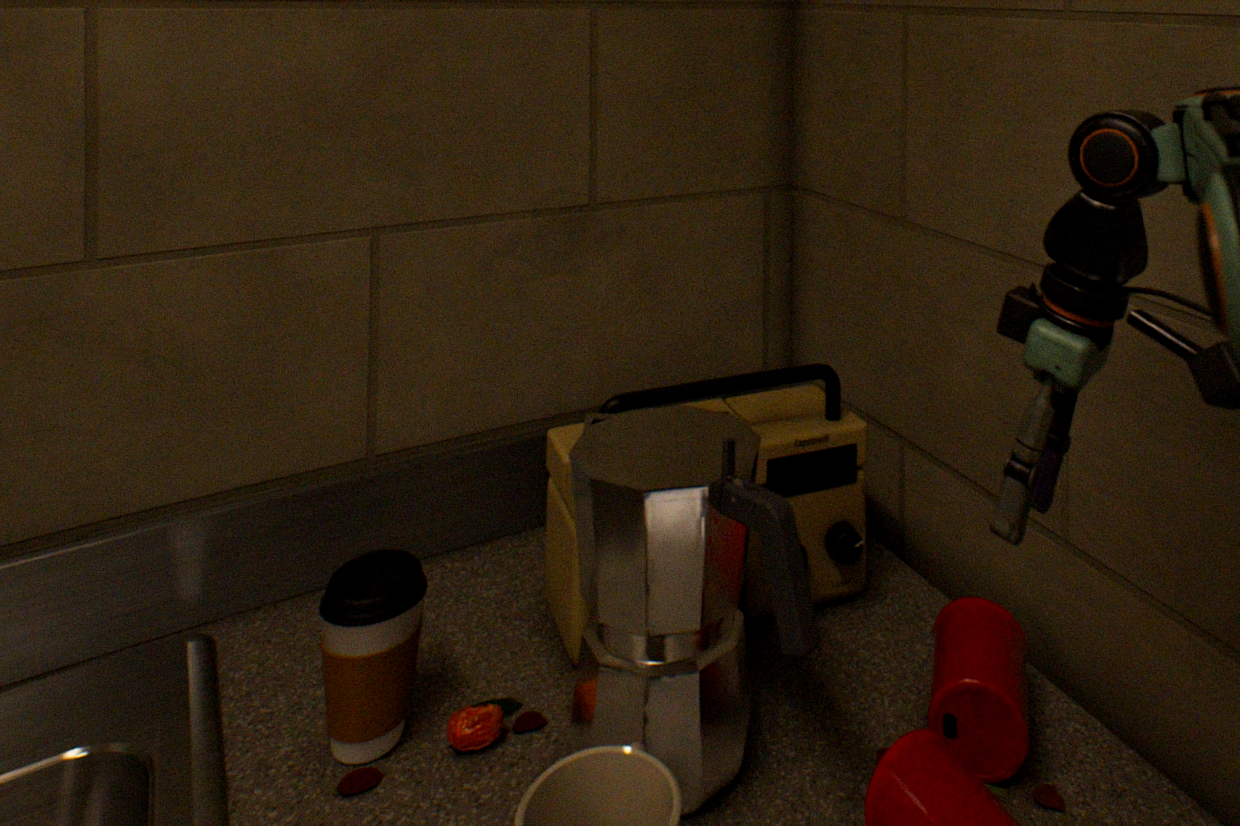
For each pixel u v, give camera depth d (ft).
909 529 3.254
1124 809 2.308
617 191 3.485
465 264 3.247
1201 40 2.336
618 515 2.197
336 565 3.067
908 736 2.156
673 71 3.571
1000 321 2.002
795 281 3.807
